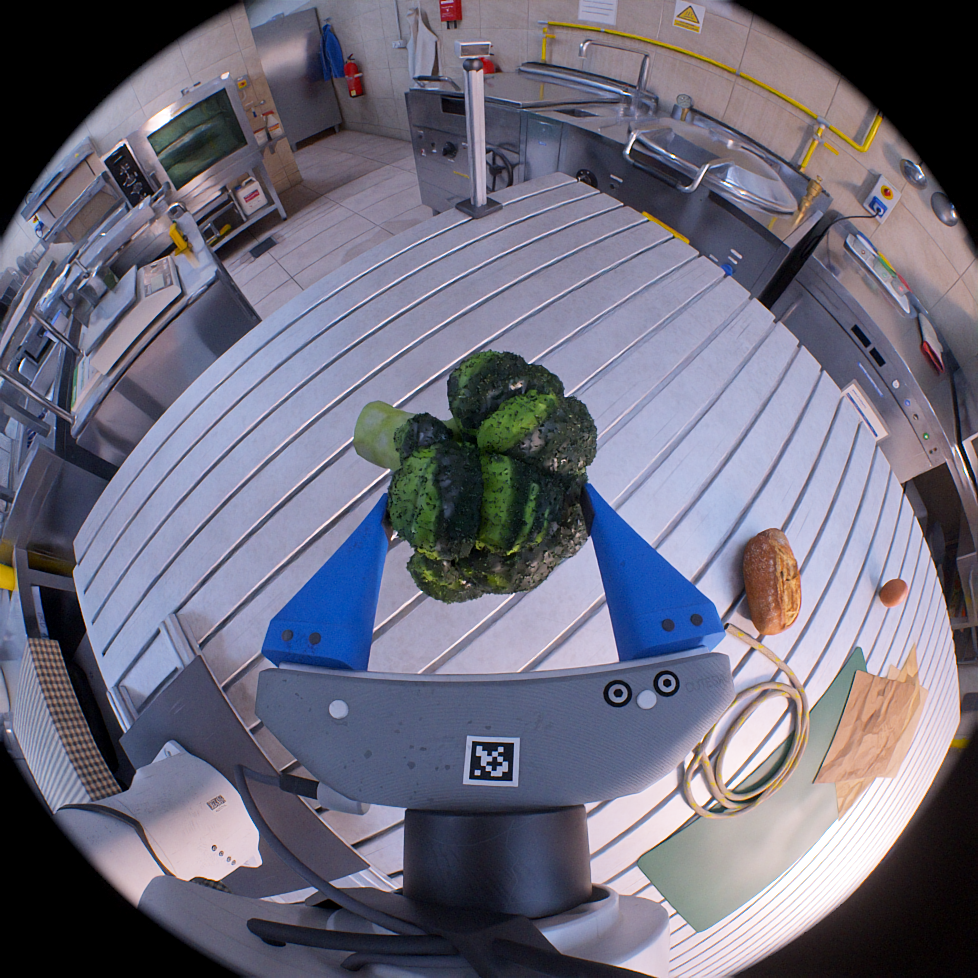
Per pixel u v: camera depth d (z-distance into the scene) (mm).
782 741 267
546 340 420
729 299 452
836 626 309
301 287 1687
